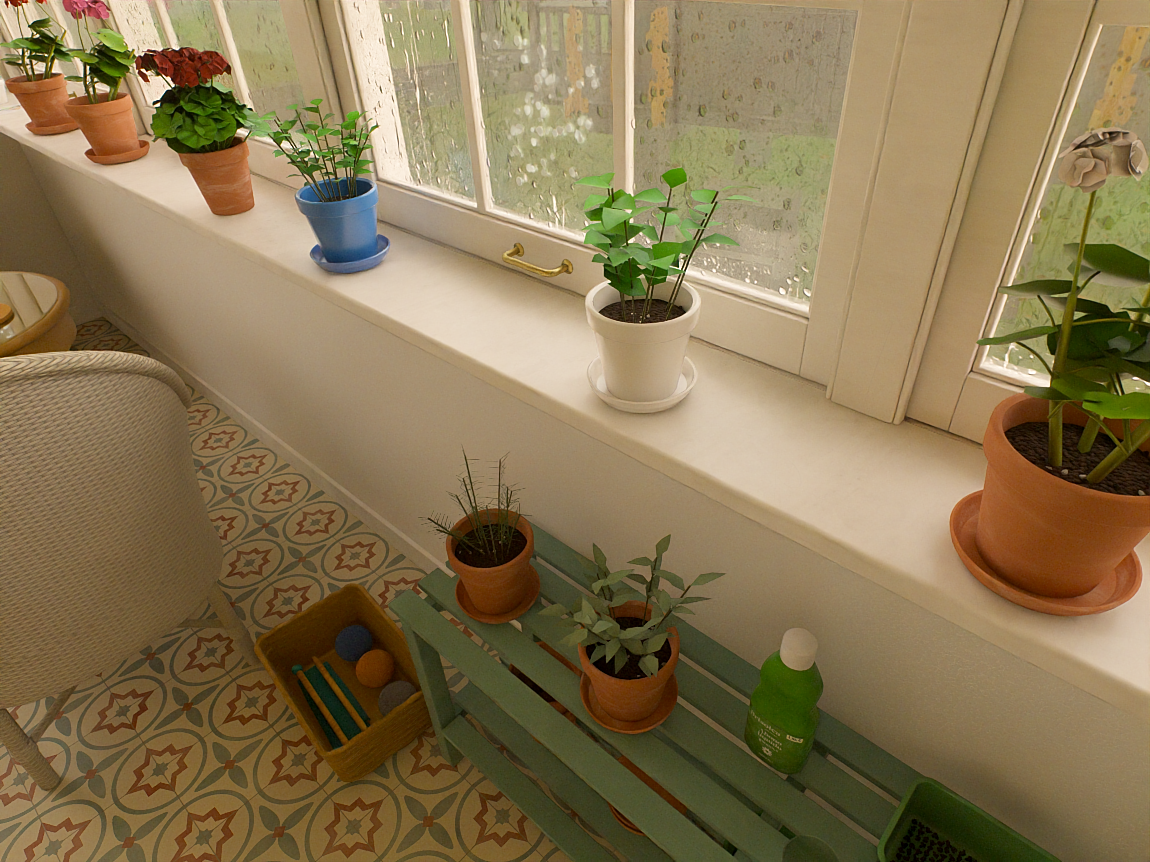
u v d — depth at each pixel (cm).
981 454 71.7
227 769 145.7
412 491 169.0
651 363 75.7
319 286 110.7
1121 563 58.3
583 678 103.1
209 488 216.4
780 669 83.2
